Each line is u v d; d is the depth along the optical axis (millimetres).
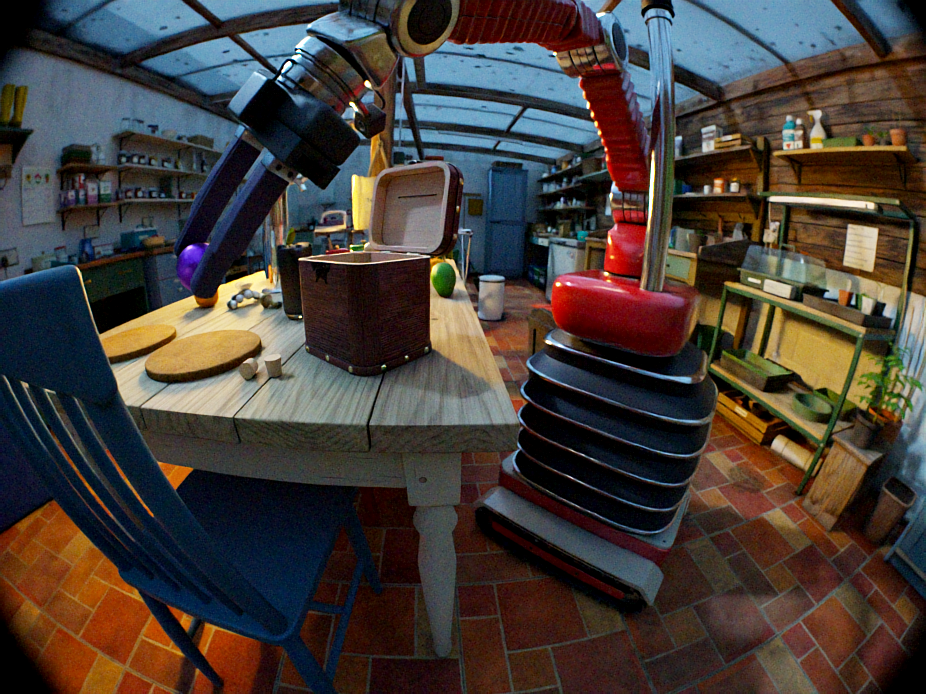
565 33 326
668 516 727
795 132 1170
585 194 4540
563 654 615
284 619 325
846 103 841
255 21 1369
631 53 1671
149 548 243
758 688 379
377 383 377
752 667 441
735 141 1608
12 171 677
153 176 2115
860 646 311
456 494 409
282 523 501
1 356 108
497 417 319
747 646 505
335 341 404
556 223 5783
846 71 754
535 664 595
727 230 2025
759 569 733
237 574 252
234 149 210
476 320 639
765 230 1657
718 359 2048
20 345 104
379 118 277
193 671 412
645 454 684
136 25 960
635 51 1666
